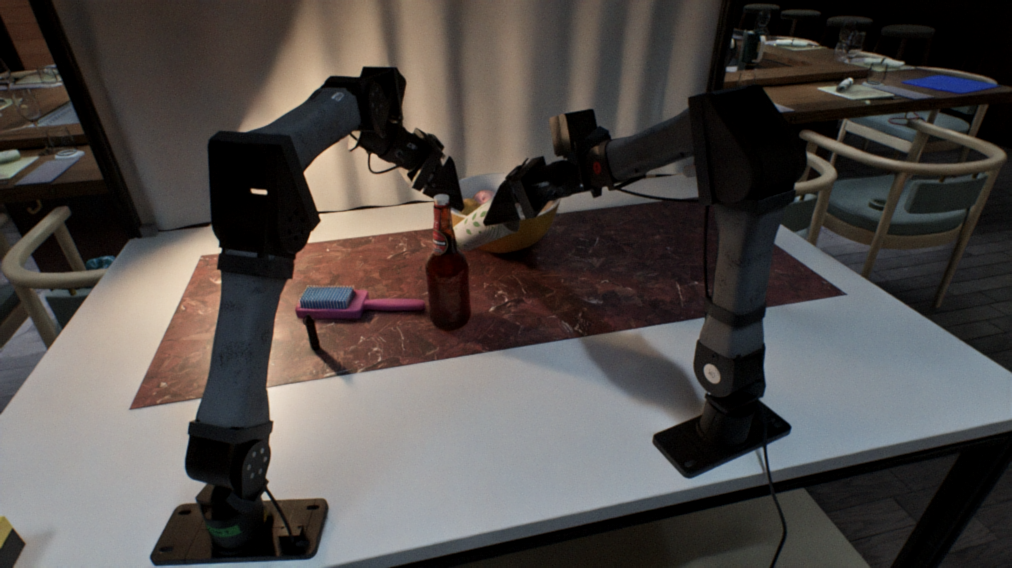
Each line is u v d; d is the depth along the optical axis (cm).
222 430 58.4
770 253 63.6
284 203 59.0
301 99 130.9
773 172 57.5
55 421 82.8
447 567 69.3
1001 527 151.6
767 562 120.4
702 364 72.5
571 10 133.7
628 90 147.1
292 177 59.7
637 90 146.7
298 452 76.6
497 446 76.6
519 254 122.8
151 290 113.8
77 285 144.6
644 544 124.5
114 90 120.7
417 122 139.0
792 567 119.3
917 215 214.1
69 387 89.2
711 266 116.4
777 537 125.3
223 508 61.0
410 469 73.7
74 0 111.8
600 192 89.6
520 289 110.5
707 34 143.1
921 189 201.8
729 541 124.7
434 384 87.7
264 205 59.5
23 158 196.5
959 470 91.9
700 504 74.6
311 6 120.6
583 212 140.7
